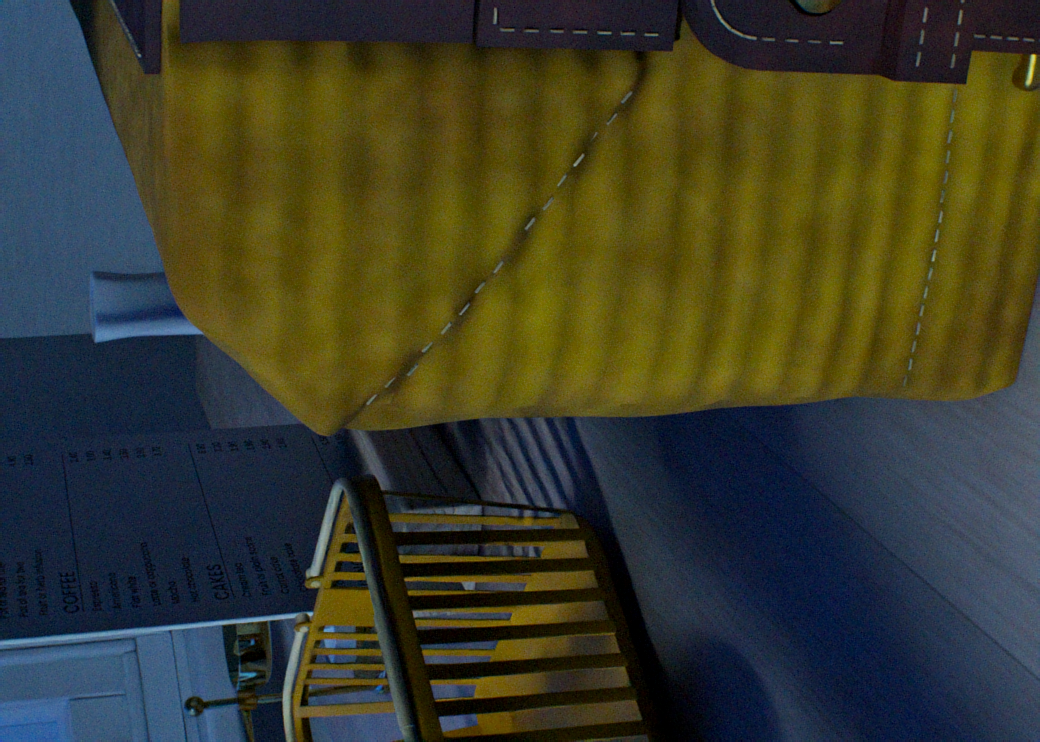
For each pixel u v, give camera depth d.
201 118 0.187
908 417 0.296
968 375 0.254
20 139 1.651
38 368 1.648
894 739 0.305
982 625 0.275
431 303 0.204
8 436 1.469
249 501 0.591
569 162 0.207
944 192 0.236
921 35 0.214
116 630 0.501
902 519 0.299
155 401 1.586
